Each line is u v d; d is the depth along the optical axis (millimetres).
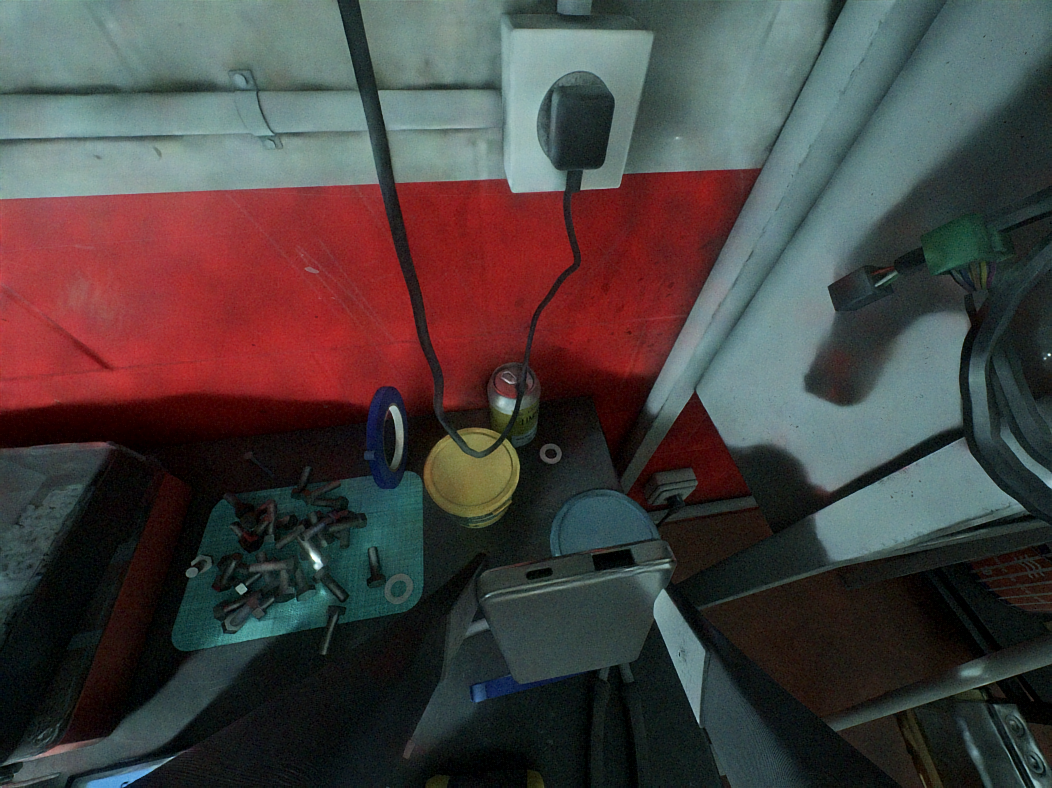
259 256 315
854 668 1099
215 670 356
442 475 395
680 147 302
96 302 324
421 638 80
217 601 388
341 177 278
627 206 335
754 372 411
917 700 520
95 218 273
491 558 424
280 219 295
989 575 1061
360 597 395
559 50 208
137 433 469
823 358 327
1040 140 193
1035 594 985
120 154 246
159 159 251
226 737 51
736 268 370
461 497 382
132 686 347
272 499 445
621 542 365
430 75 240
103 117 212
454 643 100
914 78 241
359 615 385
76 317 332
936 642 1145
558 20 215
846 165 289
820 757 57
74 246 286
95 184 257
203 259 310
